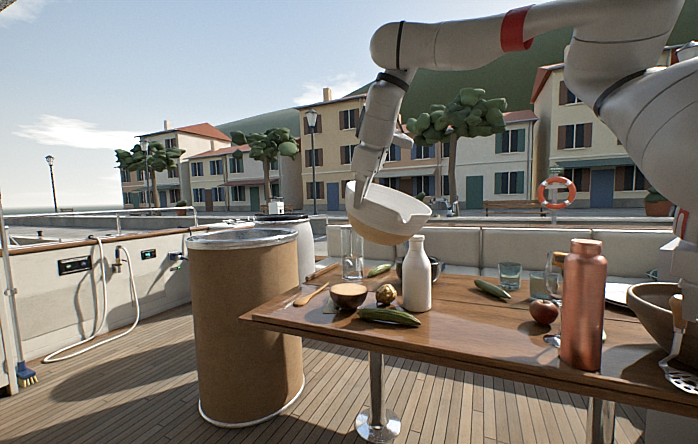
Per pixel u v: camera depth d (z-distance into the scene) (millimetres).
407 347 699
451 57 441
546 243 2198
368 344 743
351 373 1777
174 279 2974
